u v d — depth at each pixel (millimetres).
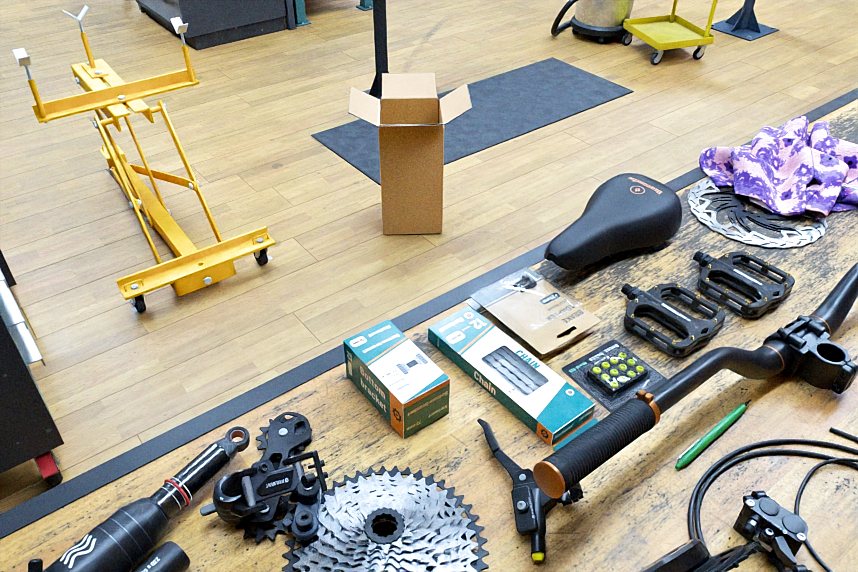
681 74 3653
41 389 1926
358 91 2365
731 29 4164
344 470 715
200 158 2938
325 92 3461
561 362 836
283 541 653
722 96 3442
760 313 894
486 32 4131
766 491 697
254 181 2794
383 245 2458
